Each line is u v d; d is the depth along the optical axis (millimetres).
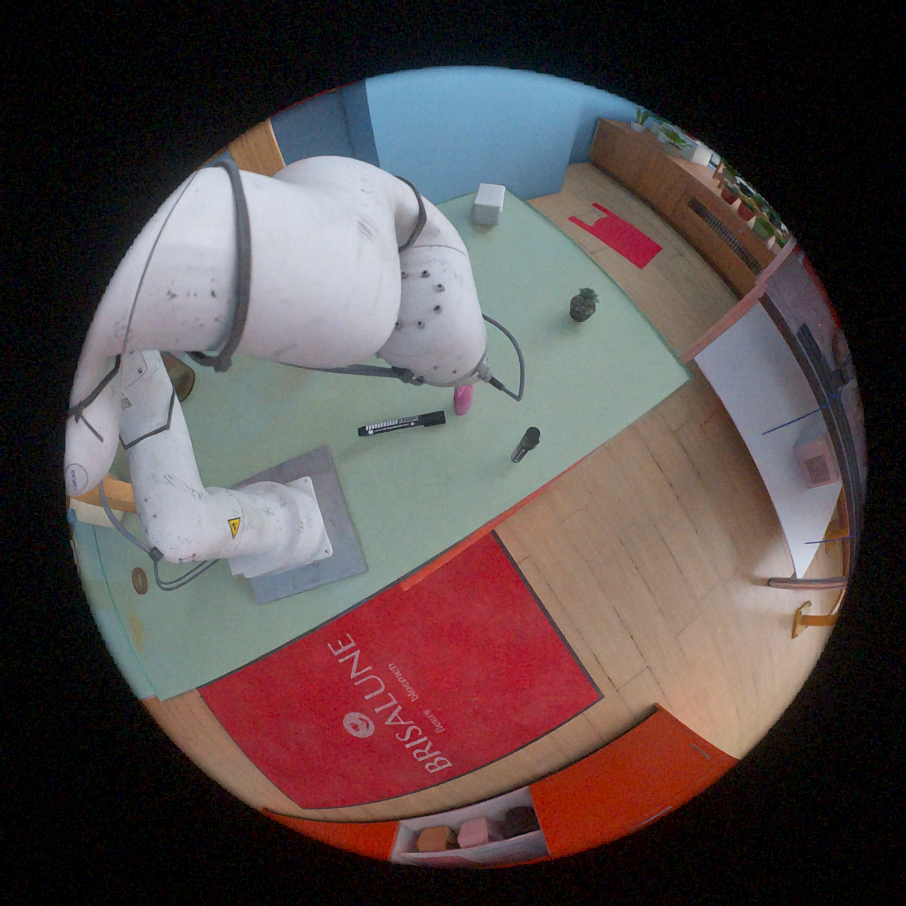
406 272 181
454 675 1271
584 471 1445
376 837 833
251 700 1204
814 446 1063
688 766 671
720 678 1238
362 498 505
